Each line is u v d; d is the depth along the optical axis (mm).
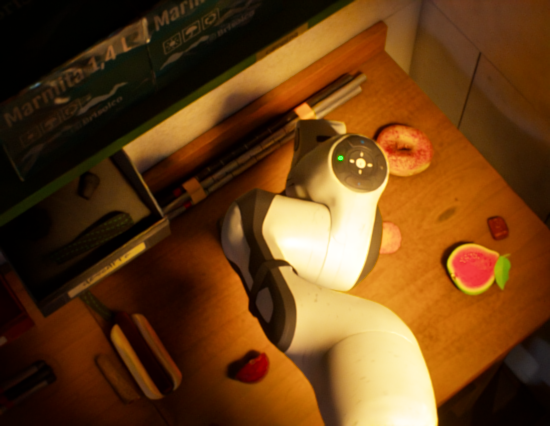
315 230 1123
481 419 2371
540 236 1593
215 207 1622
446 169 1646
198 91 931
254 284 1034
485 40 1636
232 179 1643
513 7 1508
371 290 1559
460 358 1510
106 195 1373
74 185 1380
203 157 1623
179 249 1592
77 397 1493
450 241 1591
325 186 1129
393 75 1723
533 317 1536
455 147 1663
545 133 1640
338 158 1109
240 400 1488
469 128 1868
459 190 1629
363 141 1127
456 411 2350
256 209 1109
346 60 1683
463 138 1670
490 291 1555
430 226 1603
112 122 914
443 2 1682
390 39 1779
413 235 1597
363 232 1130
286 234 1113
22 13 820
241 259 1095
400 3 1692
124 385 1478
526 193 1818
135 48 847
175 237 1601
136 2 822
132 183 1370
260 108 1619
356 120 1687
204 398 1490
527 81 1596
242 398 1489
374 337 909
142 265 1582
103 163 1394
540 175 1735
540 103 1600
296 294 984
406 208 1617
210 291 1562
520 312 1539
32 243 1344
